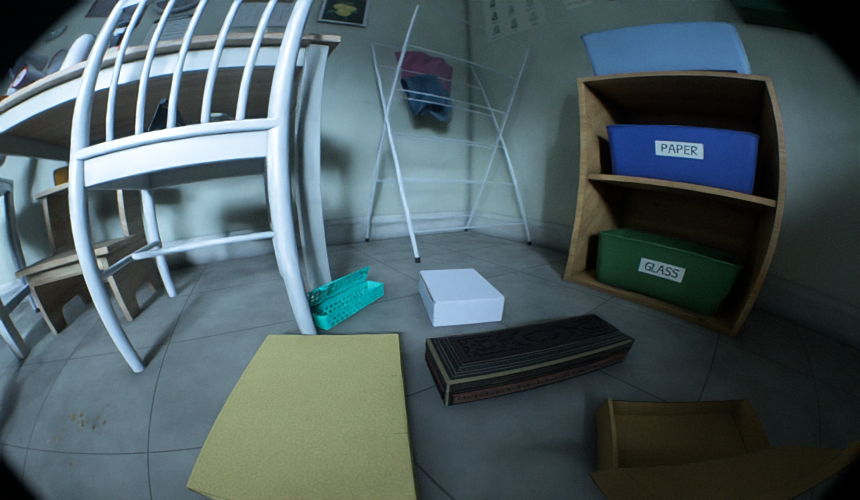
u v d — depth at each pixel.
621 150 0.531
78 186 0.159
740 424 0.152
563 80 0.812
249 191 0.926
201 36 0.181
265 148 0.325
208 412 0.237
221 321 0.479
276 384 0.269
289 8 0.525
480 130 1.302
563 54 0.731
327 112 0.946
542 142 1.041
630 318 0.510
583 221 0.685
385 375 0.304
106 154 0.177
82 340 0.284
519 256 1.023
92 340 0.299
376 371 0.311
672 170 0.446
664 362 0.343
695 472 0.095
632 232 0.792
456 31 0.993
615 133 0.519
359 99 0.986
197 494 0.108
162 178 0.455
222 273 0.790
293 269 0.396
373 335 0.396
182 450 0.161
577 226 0.685
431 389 0.334
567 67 0.759
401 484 0.152
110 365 0.254
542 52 0.797
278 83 0.272
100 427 0.124
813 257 0.286
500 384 0.303
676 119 0.530
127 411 0.180
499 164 1.284
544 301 0.615
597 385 0.318
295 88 0.487
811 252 0.292
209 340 0.404
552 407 0.287
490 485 0.177
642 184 0.534
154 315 0.463
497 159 1.283
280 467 0.153
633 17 0.371
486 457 0.217
